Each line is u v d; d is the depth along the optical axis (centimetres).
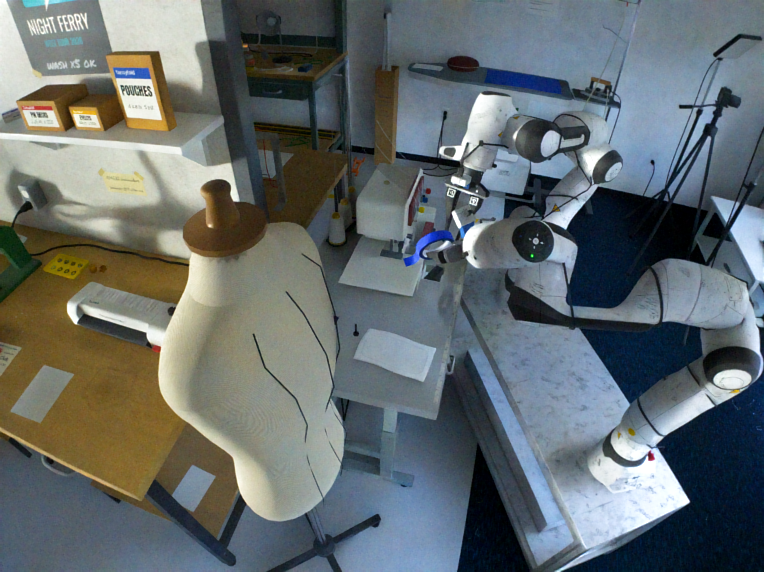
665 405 89.1
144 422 93.3
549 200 139.0
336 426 87.5
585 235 303.1
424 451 184.9
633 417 93.1
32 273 127.7
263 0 306.2
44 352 105.3
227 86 90.9
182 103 96.4
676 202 331.9
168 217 124.1
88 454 86.2
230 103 93.7
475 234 79.3
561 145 99.4
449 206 107.9
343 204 154.7
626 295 259.3
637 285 72.0
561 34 274.6
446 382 211.2
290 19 312.7
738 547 147.5
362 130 364.7
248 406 51.0
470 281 178.0
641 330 70.3
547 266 73.4
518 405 136.5
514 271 155.5
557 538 144.0
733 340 66.8
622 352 226.5
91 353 106.3
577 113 110.5
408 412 117.6
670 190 326.8
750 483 168.1
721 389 77.2
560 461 122.4
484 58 300.3
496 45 291.8
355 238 167.3
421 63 298.6
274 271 53.2
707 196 319.8
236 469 77.6
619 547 145.6
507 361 149.2
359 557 152.1
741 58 245.3
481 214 316.4
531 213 146.5
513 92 272.1
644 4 245.0
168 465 154.5
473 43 295.0
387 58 303.0
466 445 187.2
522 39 284.2
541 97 269.3
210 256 46.7
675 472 175.4
